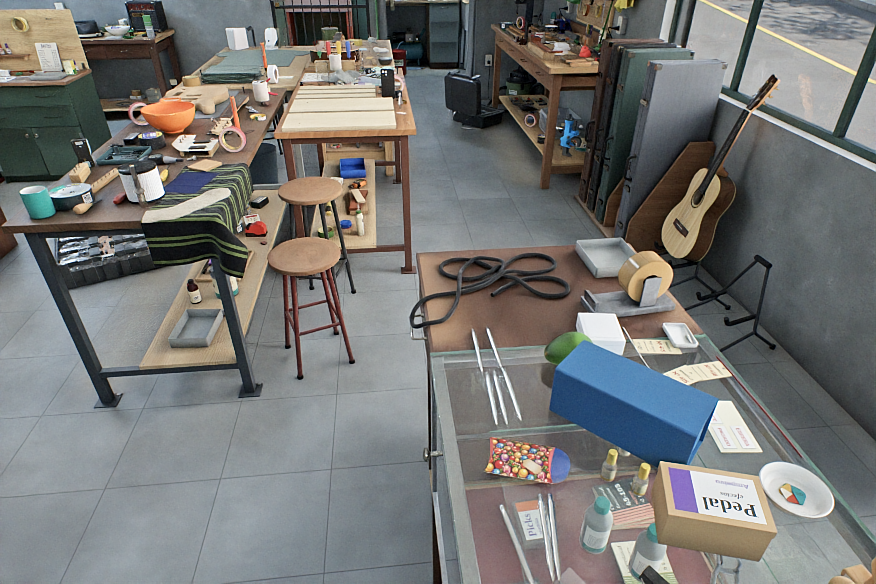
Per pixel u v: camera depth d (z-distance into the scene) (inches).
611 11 170.14
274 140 207.49
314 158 191.27
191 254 77.11
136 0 220.33
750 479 31.07
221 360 89.58
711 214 112.48
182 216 74.13
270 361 100.77
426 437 85.83
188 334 95.05
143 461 81.60
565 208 157.76
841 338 91.10
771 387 95.82
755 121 109.01
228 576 67.13
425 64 329.15
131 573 67.37
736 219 116.66
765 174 107.01
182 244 75.81
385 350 103.63
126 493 76.94
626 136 134.65
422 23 322.29
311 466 81.03
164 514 74.21
